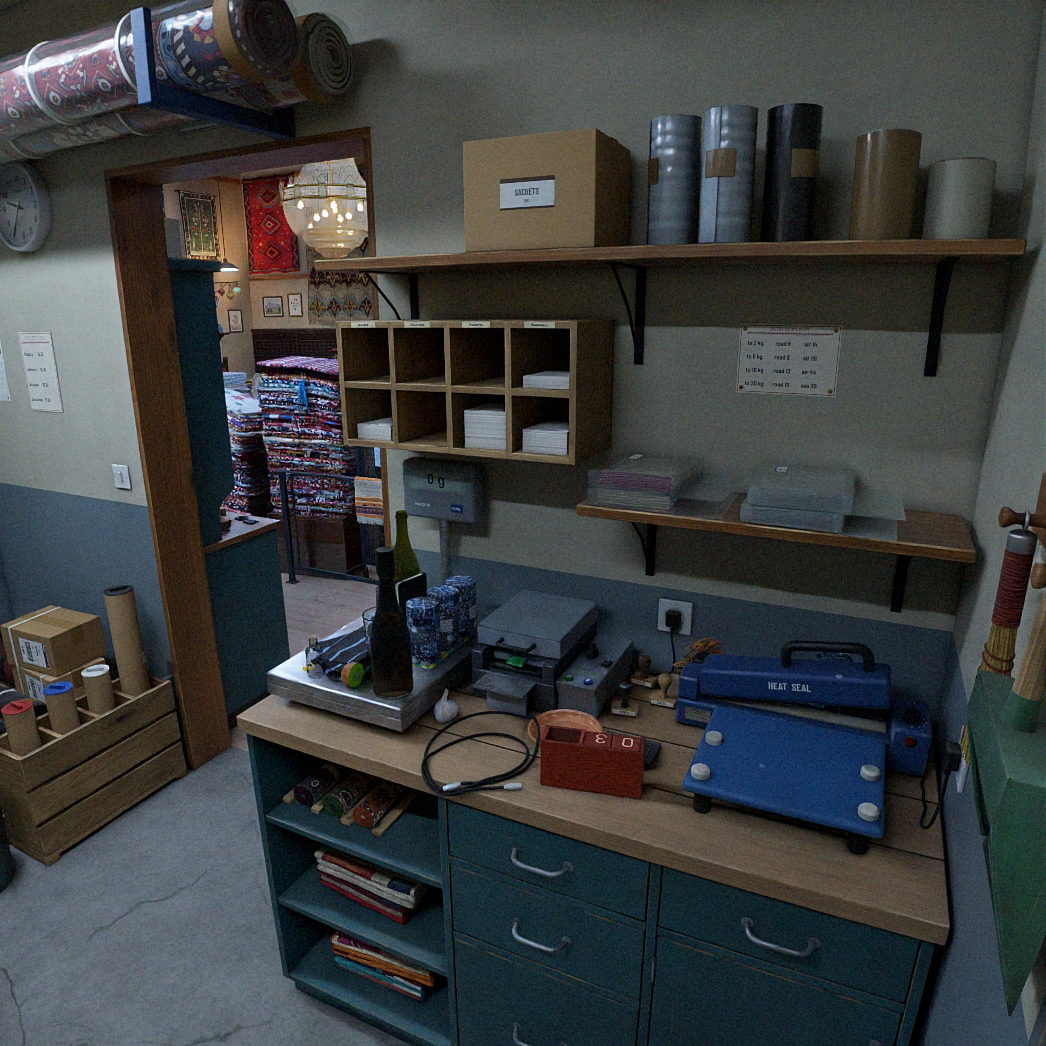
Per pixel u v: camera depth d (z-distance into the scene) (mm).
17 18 2282
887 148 1213
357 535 5061
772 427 1604
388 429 1782
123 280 2373
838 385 1523
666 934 1303
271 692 1700
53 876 2319
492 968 1526
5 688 2617
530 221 1464
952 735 1366
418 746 1543
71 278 2473
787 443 1599
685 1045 1354
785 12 1382
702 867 1218
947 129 1320
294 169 12264
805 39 1380
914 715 1408
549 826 1338
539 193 1441
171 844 2484
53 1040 1761
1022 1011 687
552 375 1601
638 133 1563
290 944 1873
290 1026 1830
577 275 1705
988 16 1244
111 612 2595
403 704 1554
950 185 1206
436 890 1830
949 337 1410
